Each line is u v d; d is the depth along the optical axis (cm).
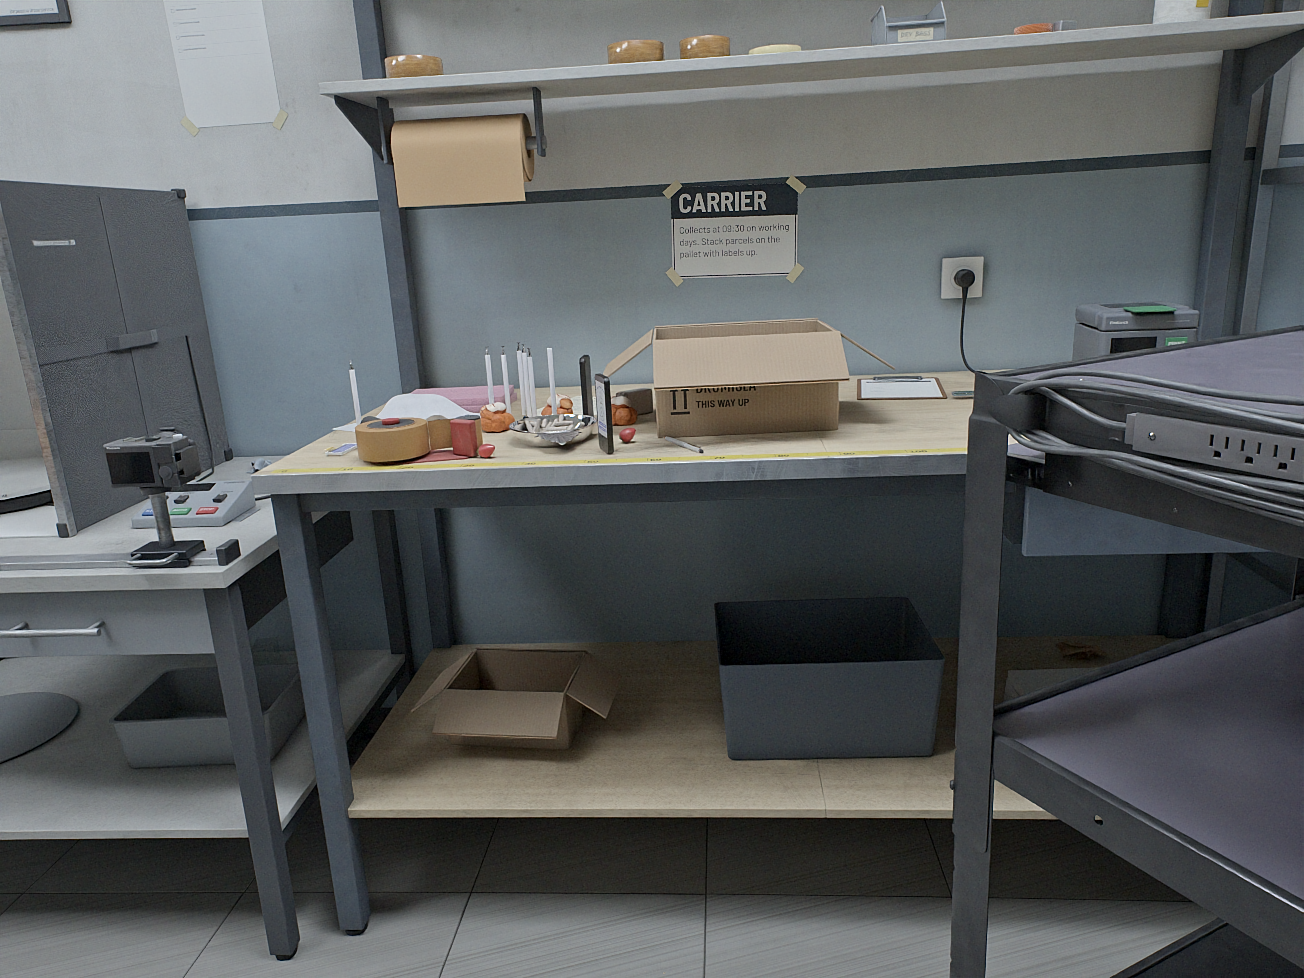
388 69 180.5
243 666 153.9
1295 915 75.2
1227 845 83.5
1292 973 130.7
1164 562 217.2
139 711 192.1
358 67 200.8
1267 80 176.7
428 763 180.4
